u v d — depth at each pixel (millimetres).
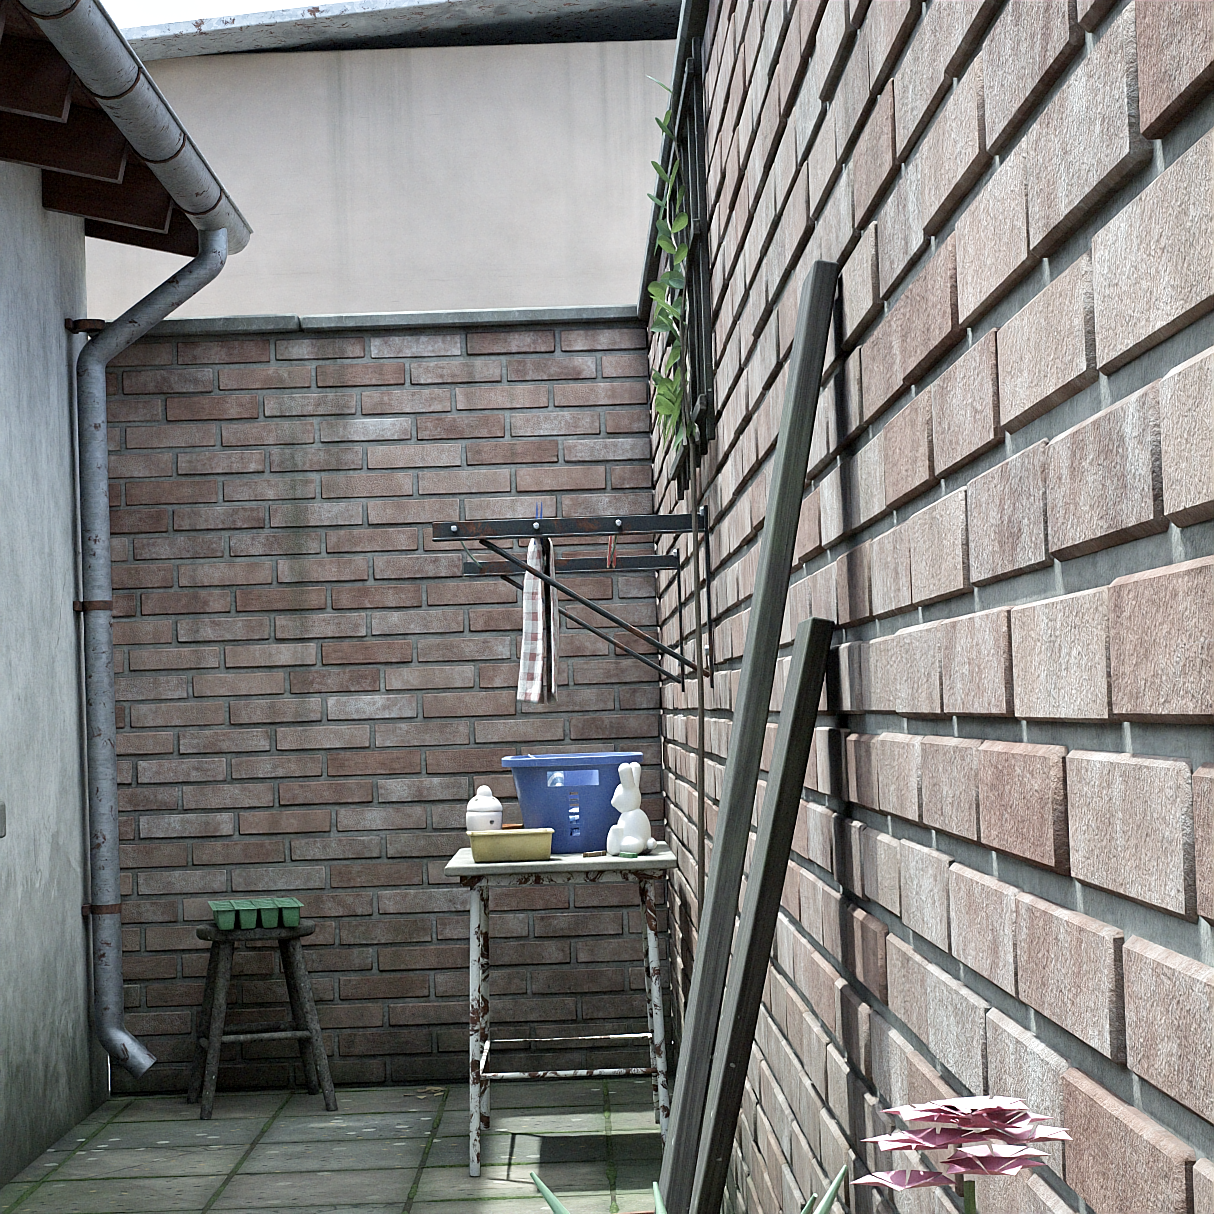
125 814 7020
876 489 1946
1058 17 1175
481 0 7725
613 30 8257
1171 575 988
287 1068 6995
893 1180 675
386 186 7931
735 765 2090
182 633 7030
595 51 7952
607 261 7930
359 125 7936
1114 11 1088
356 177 7931
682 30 4062
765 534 2166
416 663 7042
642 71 7951
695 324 4192
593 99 7947
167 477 7052
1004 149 1368
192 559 7045
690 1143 2079
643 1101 6576
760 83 2904
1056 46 1182
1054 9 1184
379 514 7047
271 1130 6321
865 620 2075
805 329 2102
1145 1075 1078
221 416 7052
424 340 7068
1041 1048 1327
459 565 7044
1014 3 1286
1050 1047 1316
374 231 7926
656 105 7948
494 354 7073
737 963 2299
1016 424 1347
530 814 5920
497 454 7058
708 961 2084
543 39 8261
